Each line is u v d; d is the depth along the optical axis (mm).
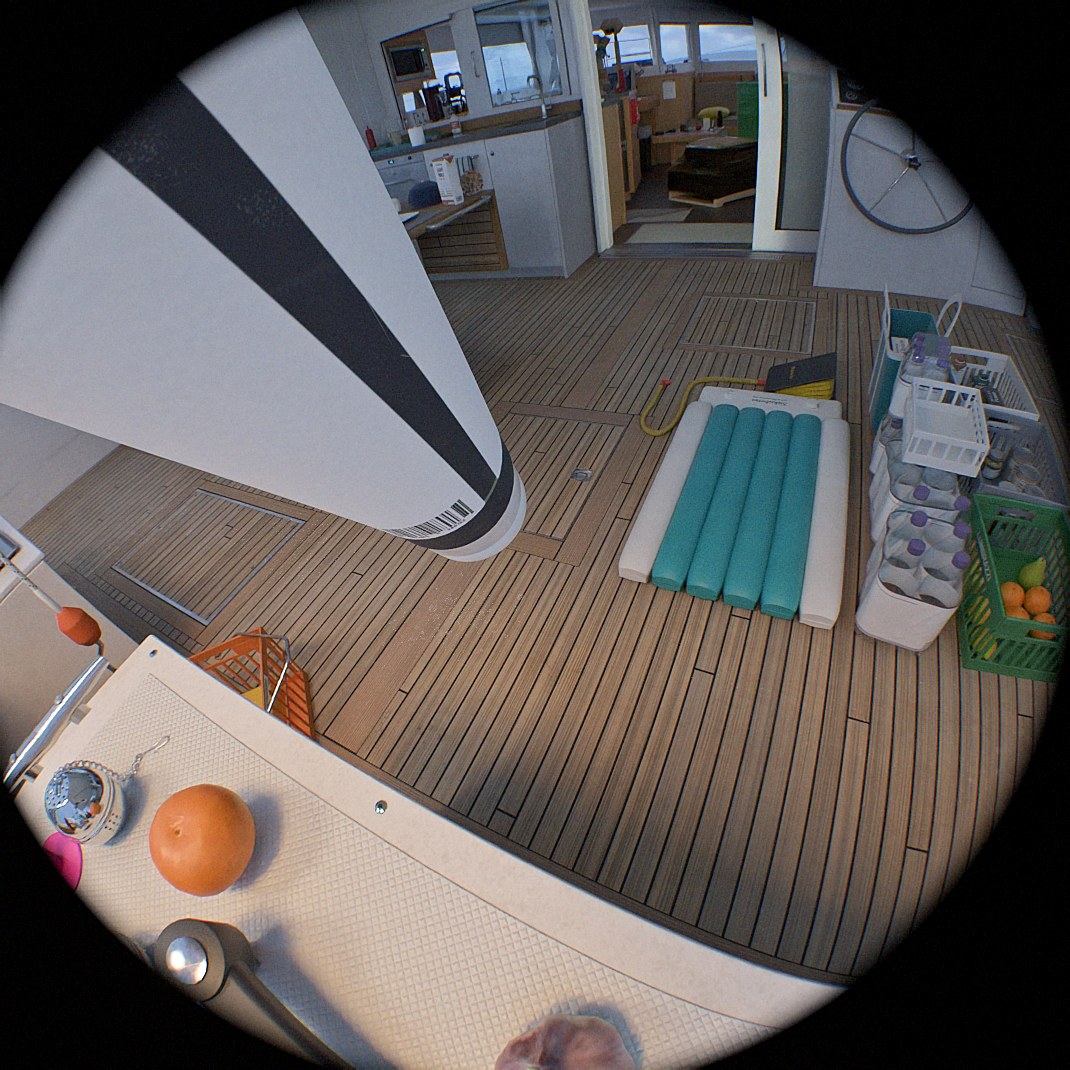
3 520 1145
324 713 1276
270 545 1817
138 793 300
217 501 2112
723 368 2075
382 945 222
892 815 855
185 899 247
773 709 1063
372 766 1151
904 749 934
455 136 3028
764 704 1075
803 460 1464
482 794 1061
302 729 1173
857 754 954
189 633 1576
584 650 1264
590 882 901
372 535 1744
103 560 1985
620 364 2256
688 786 990
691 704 1112
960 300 1299
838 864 824
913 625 1000
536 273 3319
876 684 1044
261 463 57
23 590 956
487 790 1065
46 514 2428
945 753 903
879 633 1073
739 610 1256
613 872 906
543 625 1341
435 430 76
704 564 1272
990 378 1551
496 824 1011
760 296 2518
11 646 941
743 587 1210
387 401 63
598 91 2826
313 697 1317
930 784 872
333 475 66
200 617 1619
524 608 1393
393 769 1137
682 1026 176
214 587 1713
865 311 2231
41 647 1007
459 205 2017
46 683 1024
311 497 71
